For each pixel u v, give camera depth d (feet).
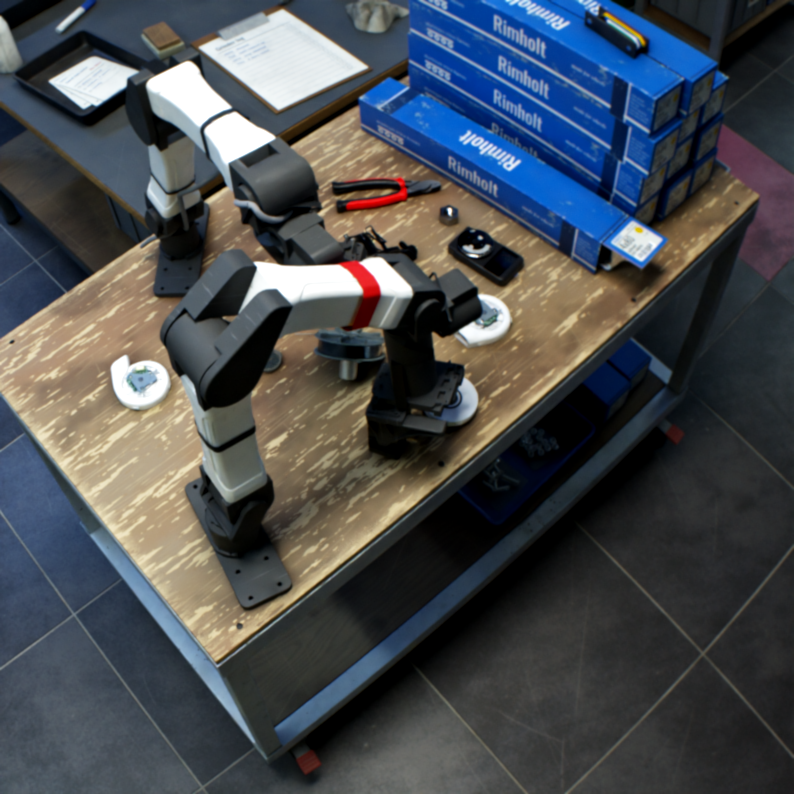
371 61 5.202
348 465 4.007
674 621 5.715
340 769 5.886
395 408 3.599
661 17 7.717
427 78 4.744
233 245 4.754
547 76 3.886
